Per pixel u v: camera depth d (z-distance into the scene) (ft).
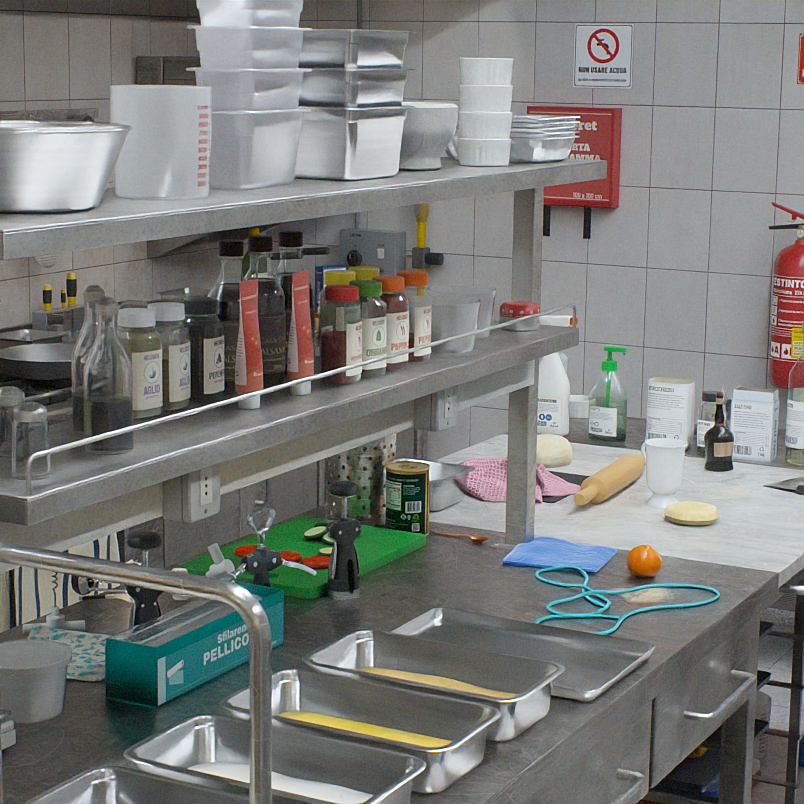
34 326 17.455
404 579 10.105
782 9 18.268
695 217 19.022
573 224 19.673
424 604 9.654
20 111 17.409
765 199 18.644
